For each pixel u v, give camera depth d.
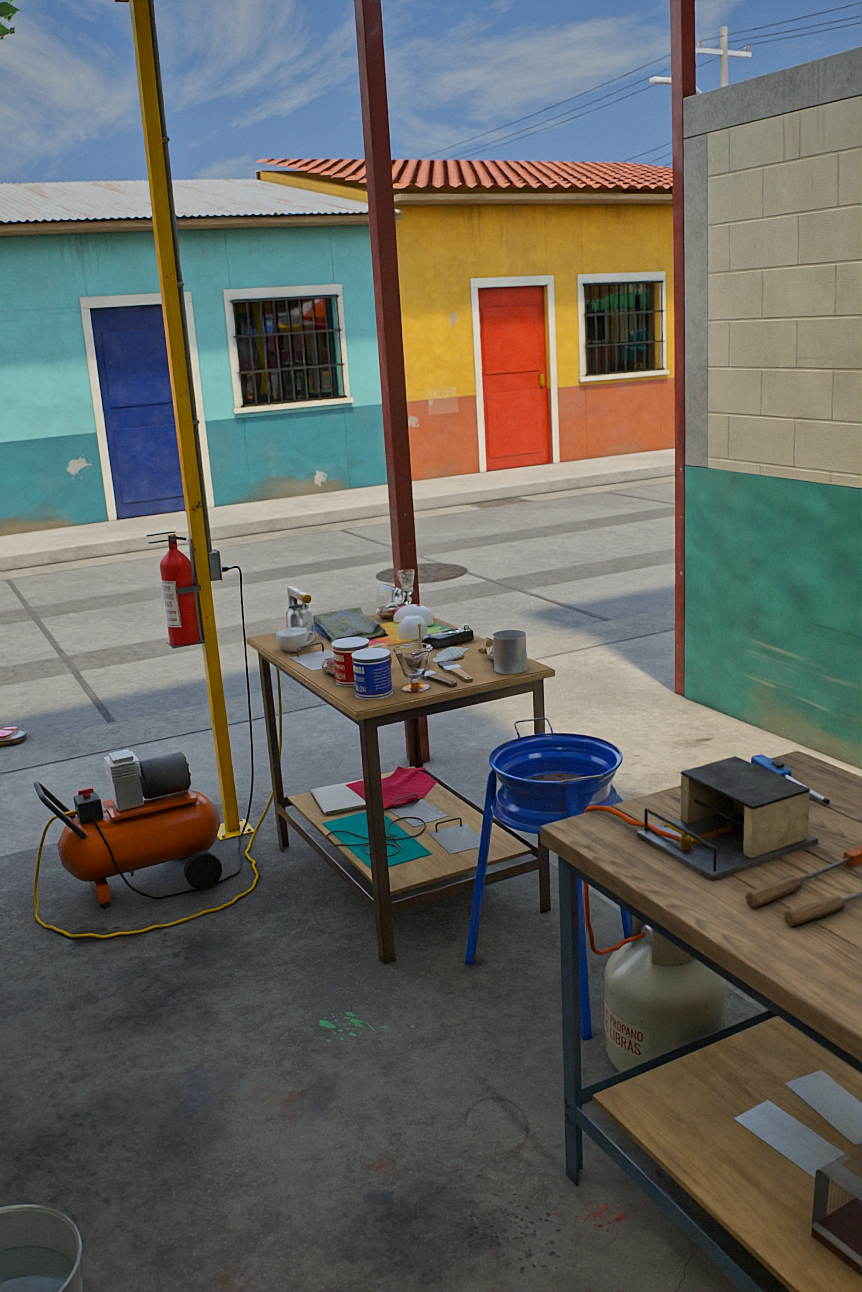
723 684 5.229
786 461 4.605
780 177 4.336
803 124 4.180
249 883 3.922
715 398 4.918
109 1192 2.502
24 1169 2.585
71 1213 2.443
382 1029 3.053
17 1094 2.857
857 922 1.809
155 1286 2.235
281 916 3.686
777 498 4.692
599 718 5.316
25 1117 2.767
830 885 1.931
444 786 4.181
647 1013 2.611
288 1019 3.123
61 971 3.427
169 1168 2.570
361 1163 2.555
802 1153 2.166
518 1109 2.703
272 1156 2.593
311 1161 2.570
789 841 2.056
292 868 4.015
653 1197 2.154
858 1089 2.337
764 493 4.756
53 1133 2.705
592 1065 2.847
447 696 3.228
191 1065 2.943
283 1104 2.772
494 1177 2.486
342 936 3.541
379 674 3.185
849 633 4.467
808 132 4.167
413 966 3.349
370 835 3.265
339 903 3.748
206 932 3.612
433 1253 2.284
